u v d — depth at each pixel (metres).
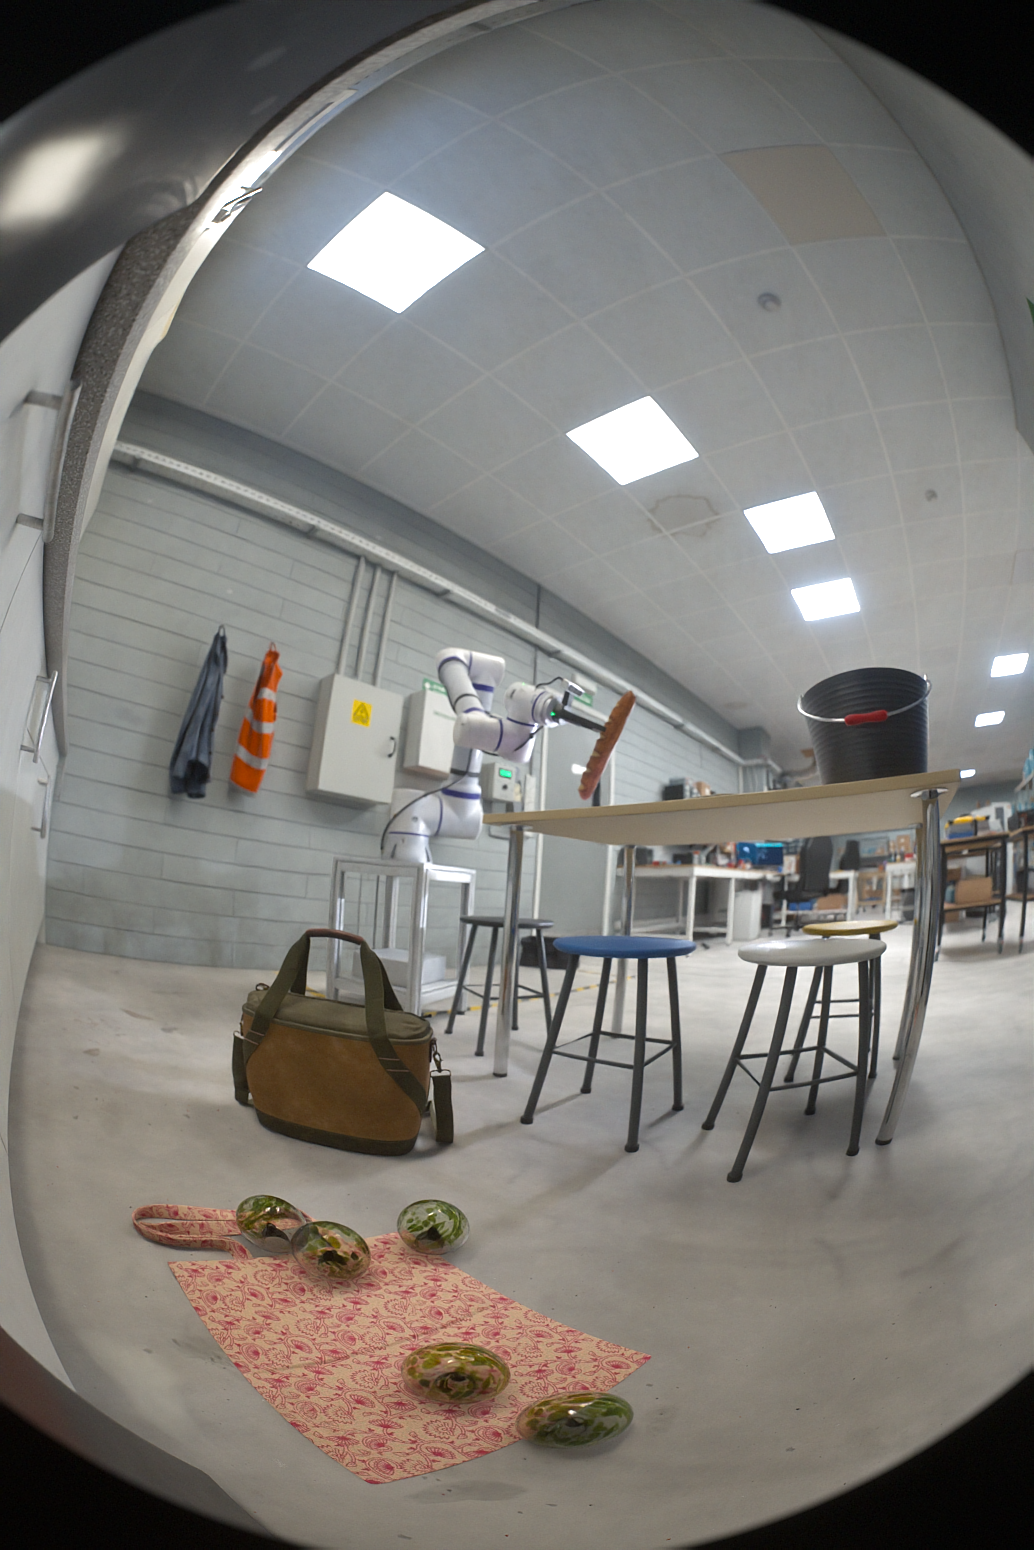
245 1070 0.819
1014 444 1.292
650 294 1.529
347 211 1.056
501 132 0.622
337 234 1.188
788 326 1.466
